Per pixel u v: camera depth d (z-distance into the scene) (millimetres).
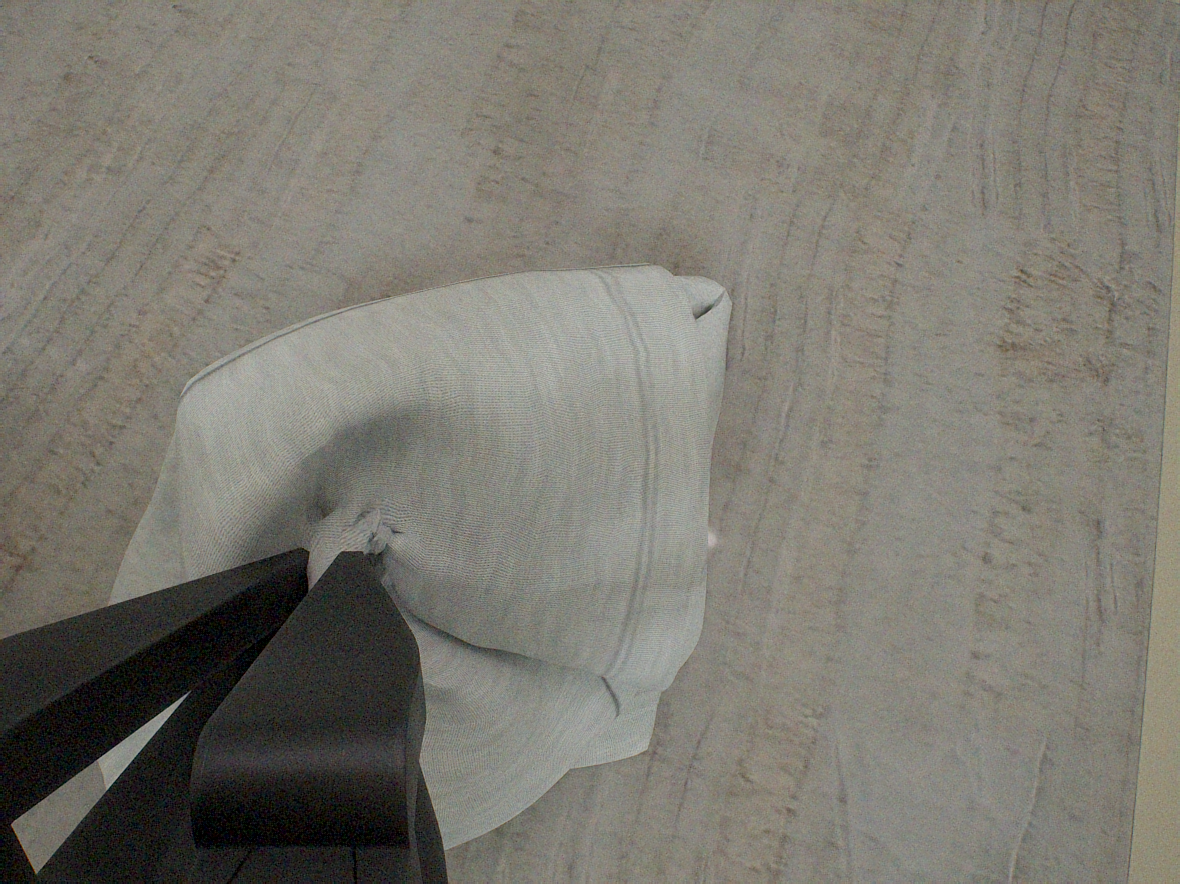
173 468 150
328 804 67
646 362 168
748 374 265
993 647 240
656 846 216
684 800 220
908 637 240
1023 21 330
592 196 284
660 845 216
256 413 130
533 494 146
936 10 328
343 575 120
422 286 267
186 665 99
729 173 292
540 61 303
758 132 299
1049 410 269
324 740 69
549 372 150
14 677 80
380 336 139
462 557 146
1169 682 240
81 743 80
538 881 211
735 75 308
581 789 219
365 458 139
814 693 232
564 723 189
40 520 233
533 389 146
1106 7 337
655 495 170
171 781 105
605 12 314
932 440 262
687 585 179
